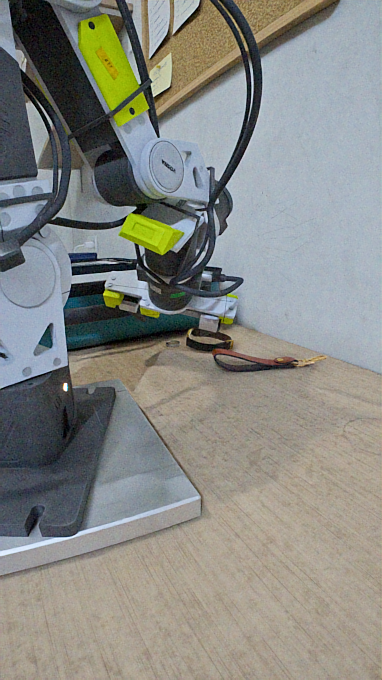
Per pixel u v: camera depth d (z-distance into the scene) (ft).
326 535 0.599
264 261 1.896
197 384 1.314
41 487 0.629
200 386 1.296
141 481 0.696
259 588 0.503
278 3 1.345
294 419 1.034
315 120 1.399
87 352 1.724
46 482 0.644
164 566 0.552
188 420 1.053
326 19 1.202
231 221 2.094
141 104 0.799
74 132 0.836
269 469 0.808
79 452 0.748
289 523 0.637
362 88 1.164
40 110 0.697
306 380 1.314
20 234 0.590
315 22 1.252
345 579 0.502
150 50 2.521
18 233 0.595
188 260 1.110
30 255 0.631
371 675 0.350
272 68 1.536
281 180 1.663
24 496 0.602
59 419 0.751
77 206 5.917
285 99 1.517
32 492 0.614
